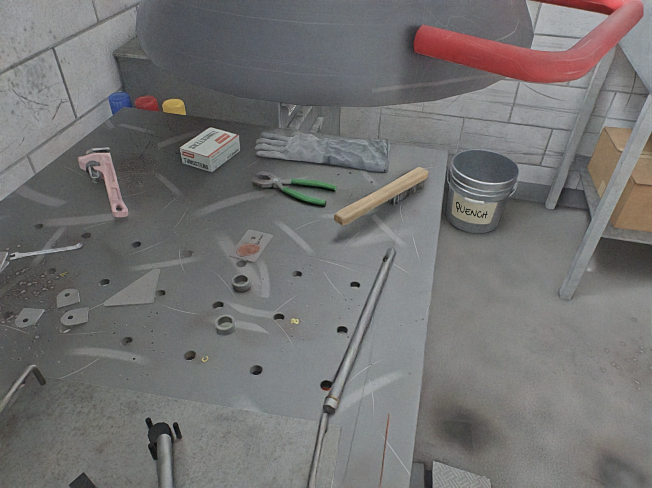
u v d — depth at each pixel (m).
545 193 2.497
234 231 0.923
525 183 2.489
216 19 0.254
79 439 0.601
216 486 0.562
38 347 0.711
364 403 0.653
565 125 2.263
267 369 0.691
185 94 1.507
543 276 2.106
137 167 1.086
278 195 1.016
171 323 0.750
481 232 2.322
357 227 0.940
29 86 1.201
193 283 0.817
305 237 0.914
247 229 0.928
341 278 0.833
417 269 0.854
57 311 0.764
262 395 0.659
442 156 1.151
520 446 1.522
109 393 0.650
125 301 0.780
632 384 1.702
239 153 1.142
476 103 2.296
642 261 2.195
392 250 0.867
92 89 1.420
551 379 1.711
